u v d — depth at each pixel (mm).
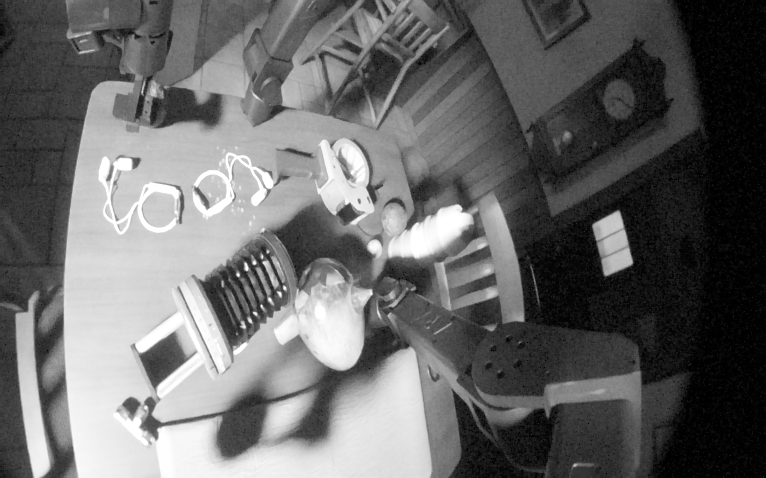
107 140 300
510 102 1530
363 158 542
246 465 281
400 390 462
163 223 326
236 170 423
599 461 59
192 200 363
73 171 743
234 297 237
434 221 481
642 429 642
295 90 1644
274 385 350
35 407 262
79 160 265
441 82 2044
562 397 95
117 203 291
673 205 1388
